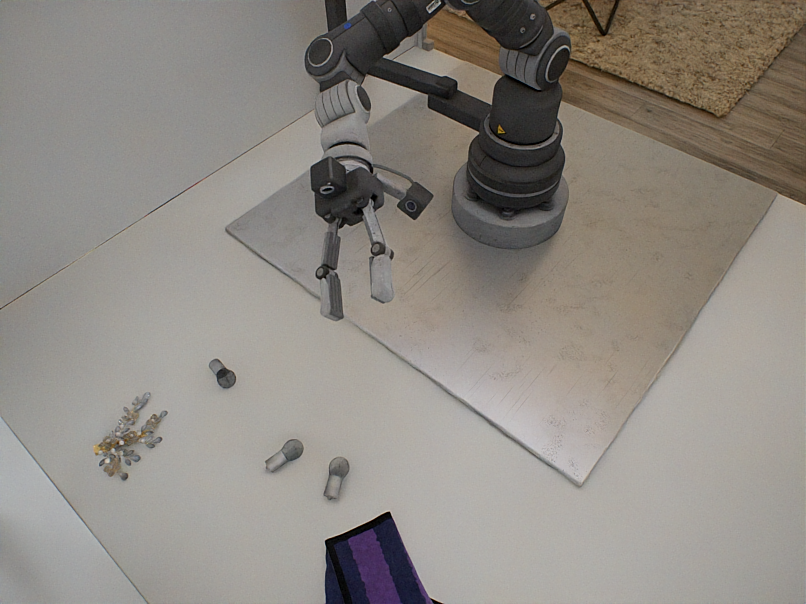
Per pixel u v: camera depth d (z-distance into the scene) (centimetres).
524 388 69.4
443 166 95.0
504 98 71.6
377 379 71.7
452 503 62.1
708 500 61.6
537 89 68.8
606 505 61.6
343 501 62.5
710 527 59.9
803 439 65.6
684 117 255.0
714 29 299.2
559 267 81.0
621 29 300.2
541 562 58.2
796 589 56.1
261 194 93.3
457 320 75.8
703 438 66.0
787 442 65.4
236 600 56.7
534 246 83.6
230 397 70.6
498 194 78.3
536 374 70.5
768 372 71.1
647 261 81.3
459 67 113.4
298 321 77.5
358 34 51.7
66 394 71.4
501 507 61.7
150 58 78.0
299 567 58.5
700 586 56.5
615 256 82.0
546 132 73.2
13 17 63.2
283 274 82.7
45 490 57.3
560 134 75.5
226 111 92.4
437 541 59.7
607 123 101.2
